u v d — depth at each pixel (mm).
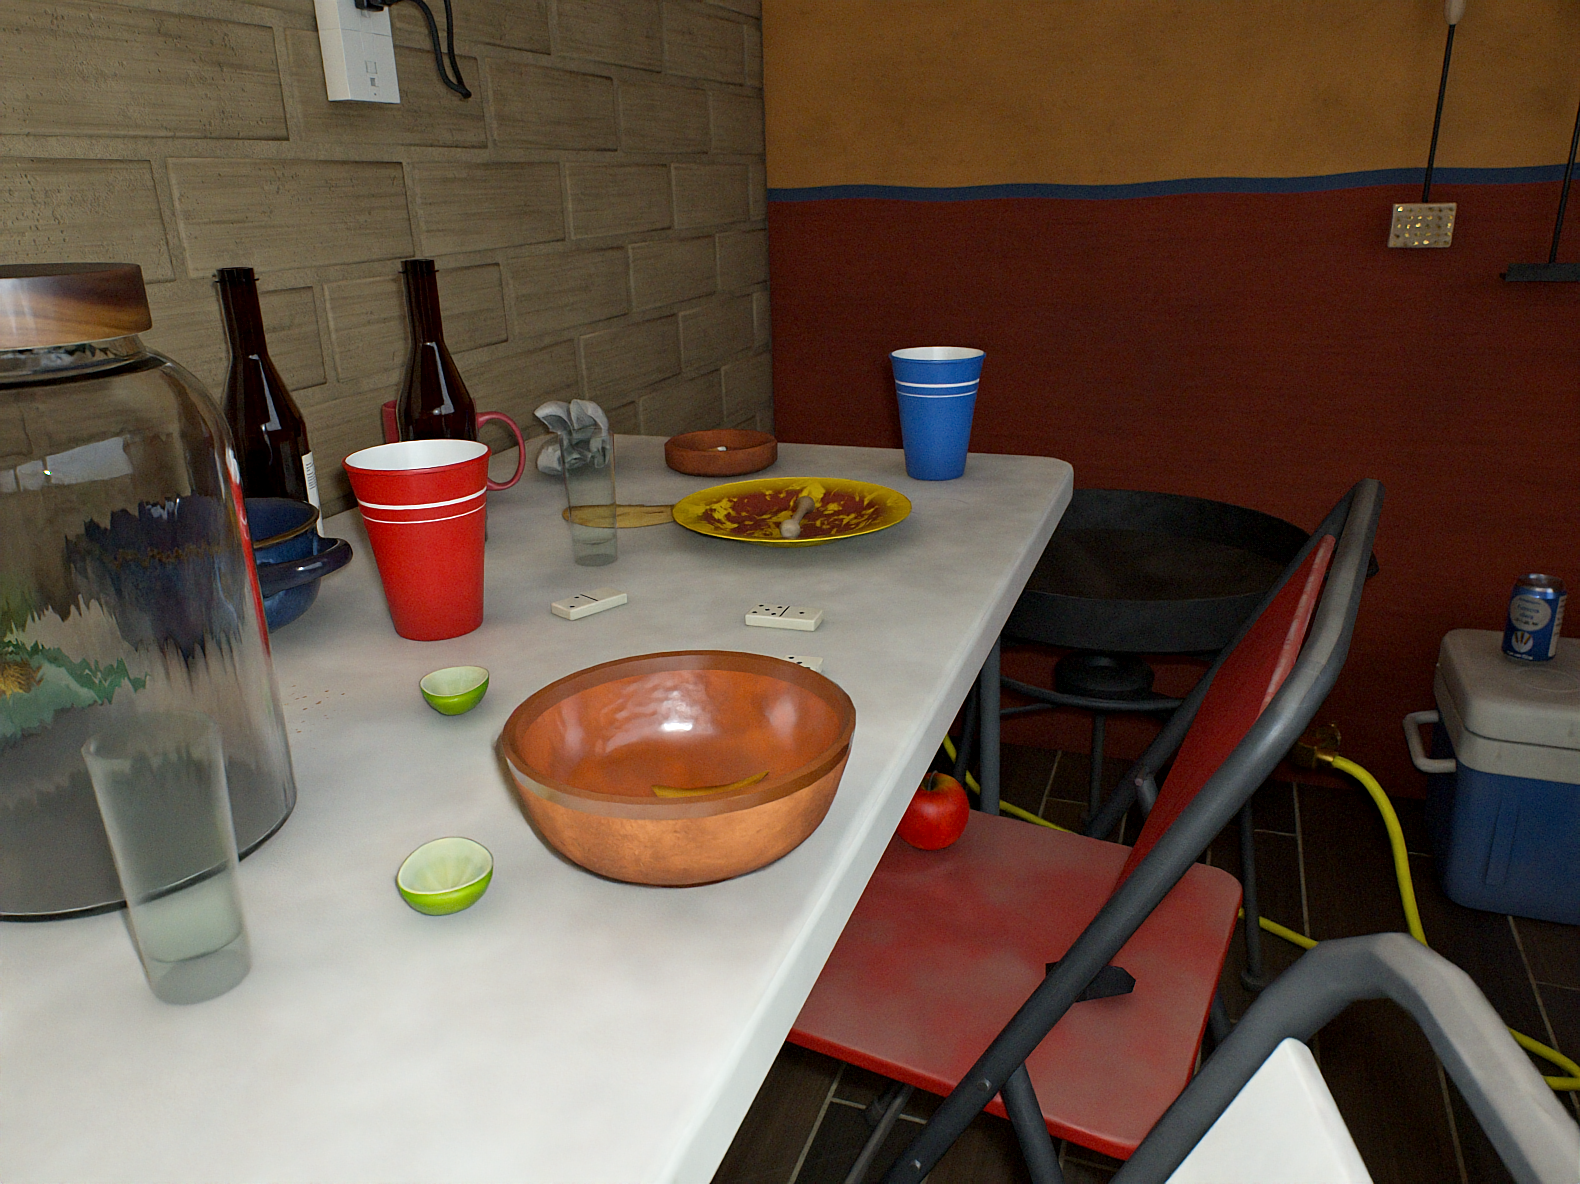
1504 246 1712
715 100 1829
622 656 734
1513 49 1637
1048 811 1990
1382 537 1891
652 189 1661
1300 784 2058
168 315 927
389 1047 406
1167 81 1792
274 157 1017
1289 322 1838
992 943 914
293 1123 374
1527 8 1618
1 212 798
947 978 876
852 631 765
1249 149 1783
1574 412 1748
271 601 745
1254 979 1550
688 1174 370
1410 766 1989
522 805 561
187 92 926
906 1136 1327
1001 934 925
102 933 473
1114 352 1941
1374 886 1764
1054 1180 727
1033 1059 795
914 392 1105
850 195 2008
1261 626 896
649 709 568
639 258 1641
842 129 1978
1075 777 2100
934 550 926
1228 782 570
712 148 1837
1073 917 944
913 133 1941
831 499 1040
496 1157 359
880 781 577
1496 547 1839
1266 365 1869
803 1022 833
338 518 1060
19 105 802
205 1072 397
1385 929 1665
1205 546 1711
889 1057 800
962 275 1986
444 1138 367
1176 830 592
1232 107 1773
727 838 447
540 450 1179
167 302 927
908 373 1100
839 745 474
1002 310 1981
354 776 593
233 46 964
